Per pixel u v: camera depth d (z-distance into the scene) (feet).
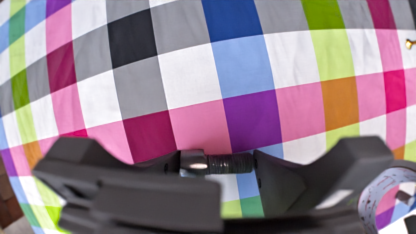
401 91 0.469
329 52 0.477
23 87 0.552
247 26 0.484
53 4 0.496
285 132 0.520
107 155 0.175
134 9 0.491
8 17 0.510
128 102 0.533
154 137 0.543
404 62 0.451
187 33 0.496
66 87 0.539
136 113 0.536
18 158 0.606
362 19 0.447
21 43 0.525
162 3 0.485
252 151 0.533
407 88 0.464
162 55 0.509
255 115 0.518
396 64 0.457
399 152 0.502
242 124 0.524
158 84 0.521
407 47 0.436
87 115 0.547
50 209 0.631
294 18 0.470
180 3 0.483
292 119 0.514
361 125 0.501
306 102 0.504
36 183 0.615
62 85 0.539
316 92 0.498
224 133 0.530
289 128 0.518
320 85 0.494
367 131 0.502
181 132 0.537
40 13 0.503
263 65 0.497
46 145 0.578
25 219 4.128
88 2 0.492
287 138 0.522
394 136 0.496
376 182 0.482
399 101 0.475
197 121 0.530
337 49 0.473
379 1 0.426
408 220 0.268
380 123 0.494
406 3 0.408
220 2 0.477
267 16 0.475
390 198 0.533
